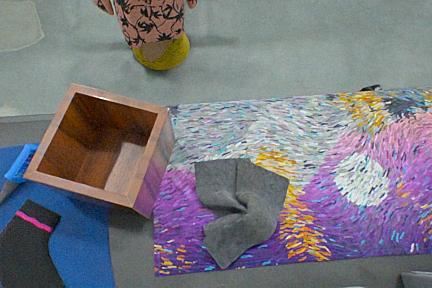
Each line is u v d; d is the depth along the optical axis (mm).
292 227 496
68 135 445
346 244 489
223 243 463
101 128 534
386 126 565
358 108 578
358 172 532
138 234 488
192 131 552
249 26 1777
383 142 553
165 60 1616
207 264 473
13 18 1749
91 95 432
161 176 500
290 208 507
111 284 460
